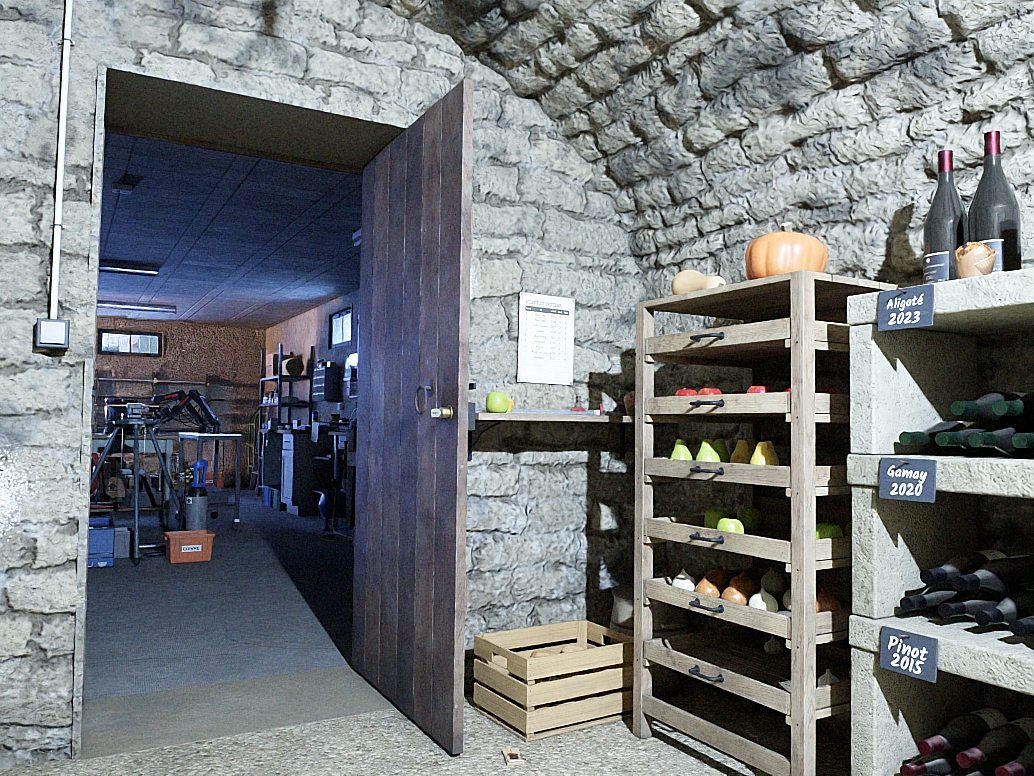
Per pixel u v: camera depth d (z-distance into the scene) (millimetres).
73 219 2206
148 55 2319
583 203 3080
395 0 2674
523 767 2160
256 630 3552
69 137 2207
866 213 2297
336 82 2613
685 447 2371
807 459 1894
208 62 2418
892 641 1743
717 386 2887
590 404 3048
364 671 2880
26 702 2109
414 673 2465
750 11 2167
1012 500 1976
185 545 5241
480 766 2163
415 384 2539
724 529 2175
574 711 2422
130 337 10885
